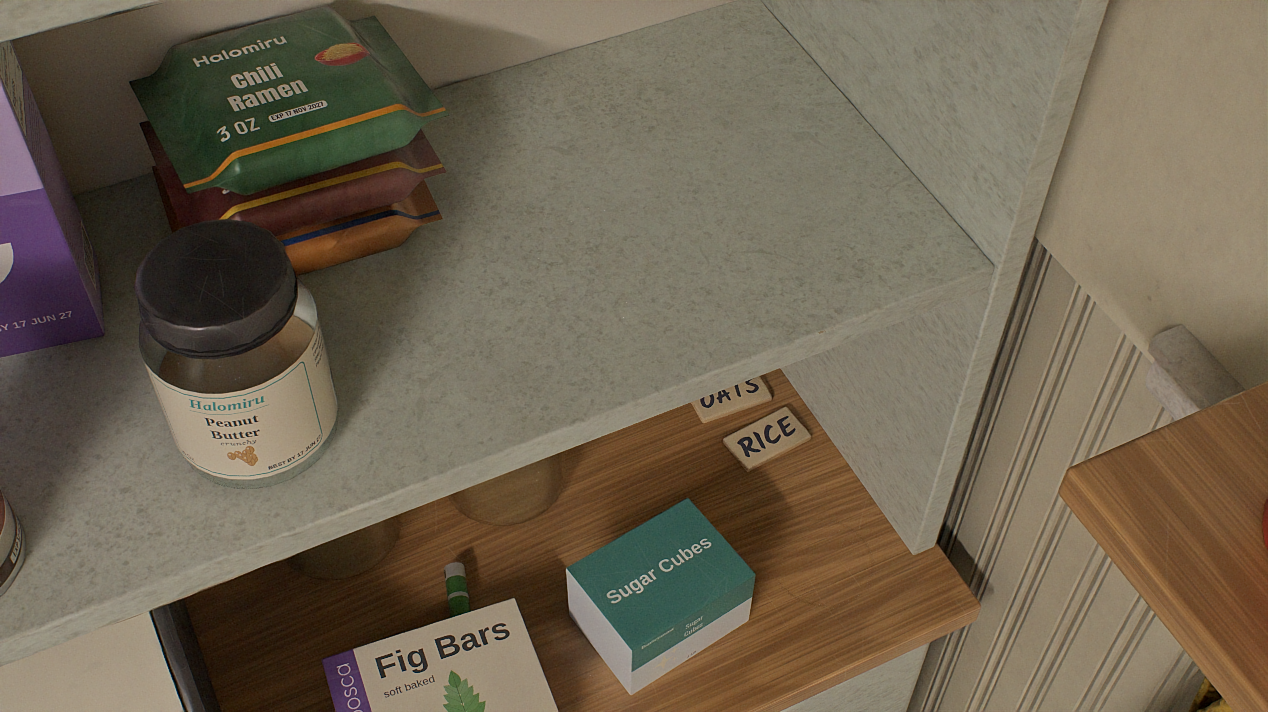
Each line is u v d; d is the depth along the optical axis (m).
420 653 0.930
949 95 0.792
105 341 0.761
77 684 0.788
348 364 0.754
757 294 0.790
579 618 0.982
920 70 0.810
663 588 0.945
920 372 0.931
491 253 0.806
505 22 0.884
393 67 0.789
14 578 0.668
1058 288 0.846
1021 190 0.760
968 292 0.813
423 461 0.715
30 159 0.665
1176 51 0.691
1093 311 0.822
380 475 0.709
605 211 0.829
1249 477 0.582
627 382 0.749
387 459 0.716
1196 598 0.546
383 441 0.723
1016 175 0.760
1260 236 0.681
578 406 0.739
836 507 1.062
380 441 0.722
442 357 0.758
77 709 0.784
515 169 0.850
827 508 1.061
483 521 1.049
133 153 0.829
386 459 0.716
